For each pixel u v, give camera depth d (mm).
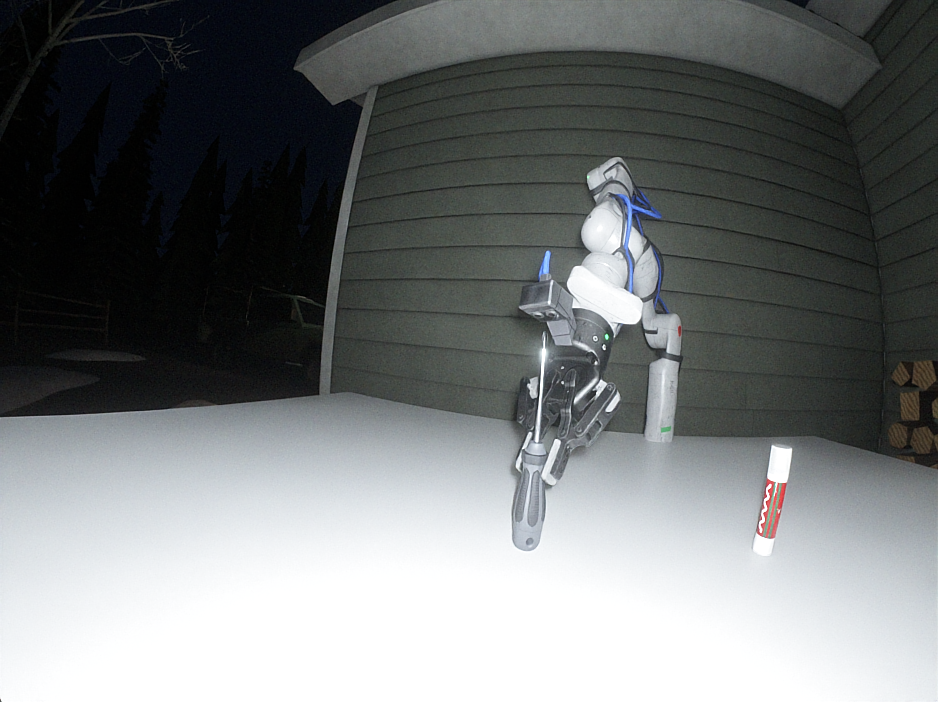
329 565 199
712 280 1066
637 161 1195
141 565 102
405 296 1471
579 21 1120
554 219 1292
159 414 366
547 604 189
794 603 115
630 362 1153
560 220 1284
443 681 119
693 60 1103
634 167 1196
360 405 870
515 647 148
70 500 91
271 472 329
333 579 185
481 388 1336
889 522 120
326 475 367
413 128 1556
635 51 1201
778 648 88
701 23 873
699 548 234
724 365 1027
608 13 1028
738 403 993
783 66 814
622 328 1181
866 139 625
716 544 233
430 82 1548
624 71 1226
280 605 141
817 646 70
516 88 1394
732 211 1044
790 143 926
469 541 275
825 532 176
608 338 310
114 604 62
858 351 762
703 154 1092
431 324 1421
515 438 705
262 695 76
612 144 1228
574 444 269
